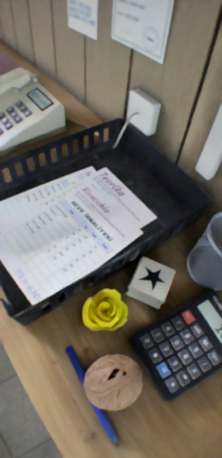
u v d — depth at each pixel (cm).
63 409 30.3
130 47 42.1
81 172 51.2
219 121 33.3
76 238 43.1
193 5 28.2
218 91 32.7
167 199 48.2
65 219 45.1
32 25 68.0
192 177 45.7
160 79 40.5
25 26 72.0
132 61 43.7
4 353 110.8
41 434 93.5
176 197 47.8
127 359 29.5
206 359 32.1
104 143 54.4
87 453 27.5
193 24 30.0
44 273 39.8
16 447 90.1
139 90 45.2
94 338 35.4
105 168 51.8
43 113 52.2
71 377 32.5
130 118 46.4
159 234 37.4
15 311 36.1
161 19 33.3
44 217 45.2
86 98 63.7
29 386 31.7
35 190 48.5
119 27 41.2
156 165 48.7
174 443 28.0
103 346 34.8
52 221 44.8
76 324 36.4
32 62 81.0
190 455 27.1
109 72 50.8
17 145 53.7
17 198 47.5
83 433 28.8
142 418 29.8
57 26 57.6
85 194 48.1
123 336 35.5
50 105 52.7
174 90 39.3
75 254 41.6
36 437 92.7
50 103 52.9
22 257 41.1
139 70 43.4
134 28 38.6
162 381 31.2
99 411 29.5
